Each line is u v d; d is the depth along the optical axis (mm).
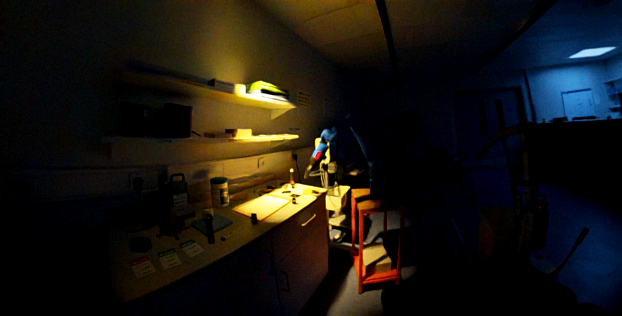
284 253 664
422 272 941
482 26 1641
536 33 1523
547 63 2463
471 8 1370
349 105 3623
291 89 1822
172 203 535
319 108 2379
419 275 916
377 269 922
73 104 300
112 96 456
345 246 1311
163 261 284
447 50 2391
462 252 1037
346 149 3221
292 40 1922
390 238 1515
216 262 365
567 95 2241
